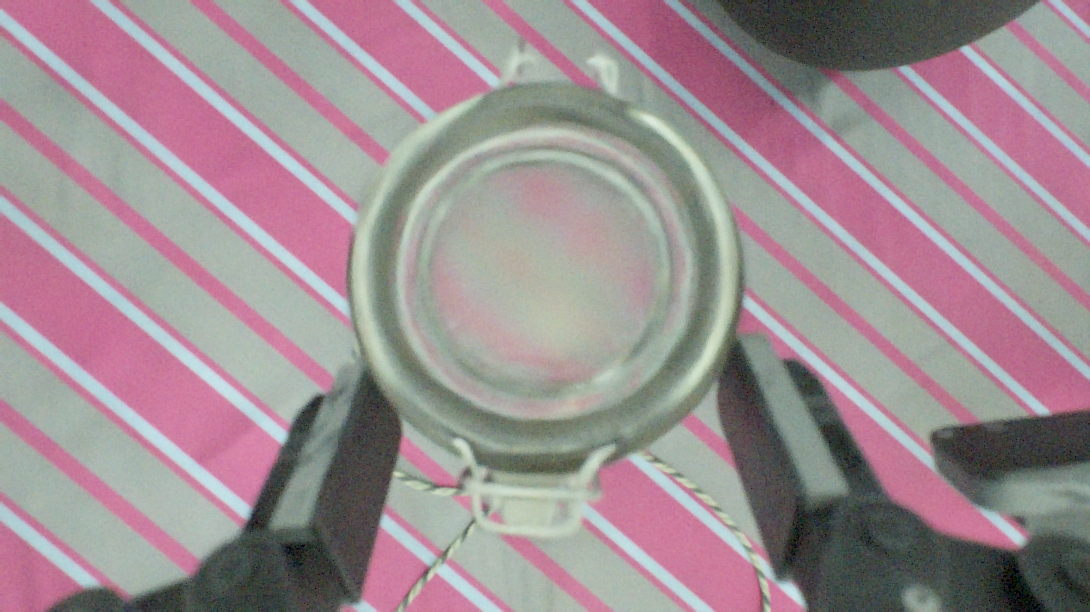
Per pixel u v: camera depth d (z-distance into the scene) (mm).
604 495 331
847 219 362
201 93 323
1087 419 96
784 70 365
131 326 309
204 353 312
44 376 302
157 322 311
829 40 277
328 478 86
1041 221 378
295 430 100
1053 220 379
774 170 359
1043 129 383
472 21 344
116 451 303
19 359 301
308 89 330
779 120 362
